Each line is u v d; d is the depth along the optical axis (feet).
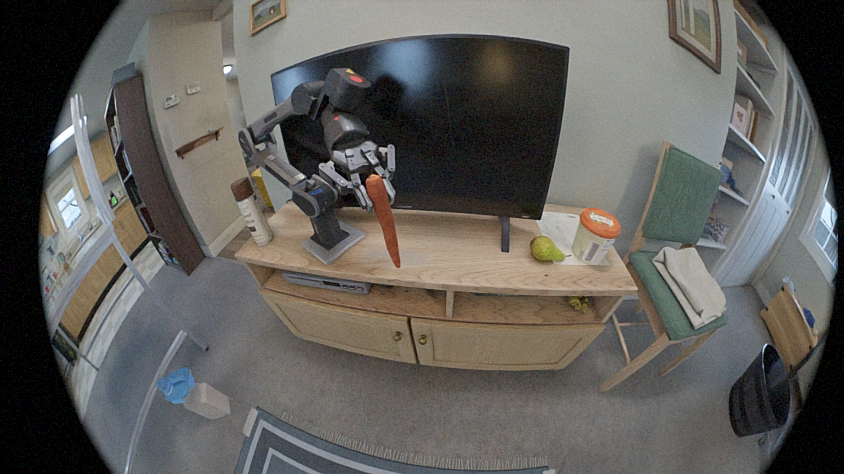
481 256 1.751
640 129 1.675
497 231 2.006
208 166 3.909
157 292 3.150
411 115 1.456
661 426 1.420
